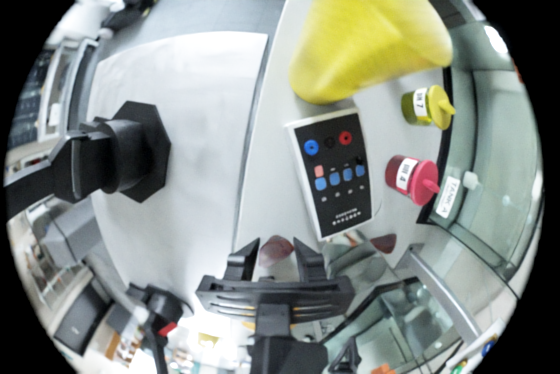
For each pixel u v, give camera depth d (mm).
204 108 220
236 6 581
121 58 155
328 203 169
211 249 304
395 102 170
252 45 189
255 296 110
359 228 233
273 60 153
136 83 187
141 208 269
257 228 222
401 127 182
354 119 141
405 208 228
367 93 168
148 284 352
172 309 343
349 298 110
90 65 478
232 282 130
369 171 160
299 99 171
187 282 342
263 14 625
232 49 190
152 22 516
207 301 117
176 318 334
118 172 163
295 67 119
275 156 192
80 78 485
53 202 907
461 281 183
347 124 143
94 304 1107
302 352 62
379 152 194
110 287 1530
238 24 647
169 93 205
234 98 219
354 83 84
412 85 158
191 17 575
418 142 190
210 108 221
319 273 137
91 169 123
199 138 235
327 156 153
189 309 382
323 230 180
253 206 211
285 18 130
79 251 583
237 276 138
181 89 206
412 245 257
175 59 184
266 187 204
